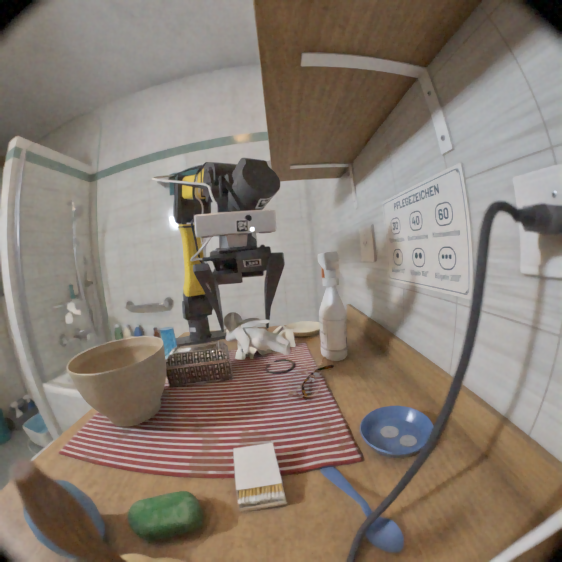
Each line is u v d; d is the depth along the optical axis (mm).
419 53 162
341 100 292
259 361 510
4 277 767
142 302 1575
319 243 1273
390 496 124
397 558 90
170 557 101
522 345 145
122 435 256
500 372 172
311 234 1506
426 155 260
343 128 385
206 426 292
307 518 148
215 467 216
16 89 604
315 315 1581
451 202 231
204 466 216
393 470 185
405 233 362
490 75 106
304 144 457
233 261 336
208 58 1168
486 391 190
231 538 128
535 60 52
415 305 360
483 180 173
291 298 1566
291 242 1514
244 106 1373
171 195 1468
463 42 110
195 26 829
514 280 155
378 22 128
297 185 1460
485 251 95
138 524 113
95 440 234
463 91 150
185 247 591
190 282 610
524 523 63
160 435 267
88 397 235
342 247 805
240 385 409
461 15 82
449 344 268
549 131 77
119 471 190
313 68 218
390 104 290
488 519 88
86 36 572
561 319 102
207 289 317
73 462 183
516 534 59
